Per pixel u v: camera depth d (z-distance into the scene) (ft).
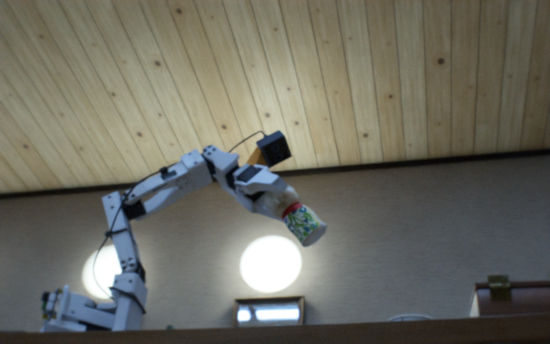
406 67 8.866
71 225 10.983
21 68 9.225
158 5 8.246
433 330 2.107
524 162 9.986
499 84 9.017
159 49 8.833
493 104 9.330
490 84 9.026
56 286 10.270
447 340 2.077
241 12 8.275
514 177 9.857
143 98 9.599
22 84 9.482
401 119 9.678
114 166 10.923
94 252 10.538
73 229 10.920
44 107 9.854
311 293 9.339
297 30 8.461
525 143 9.950
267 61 8.923
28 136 10.417
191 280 9.860
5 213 11.453
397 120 9.699
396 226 9.743
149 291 9.883
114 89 9.479
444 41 8.473
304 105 9.550
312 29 8.436
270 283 9.294
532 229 9.263
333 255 9.650
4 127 10.269
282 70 9.028
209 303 9.558
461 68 8.825
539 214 9.387
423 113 9.553
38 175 11.237
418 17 8.193
